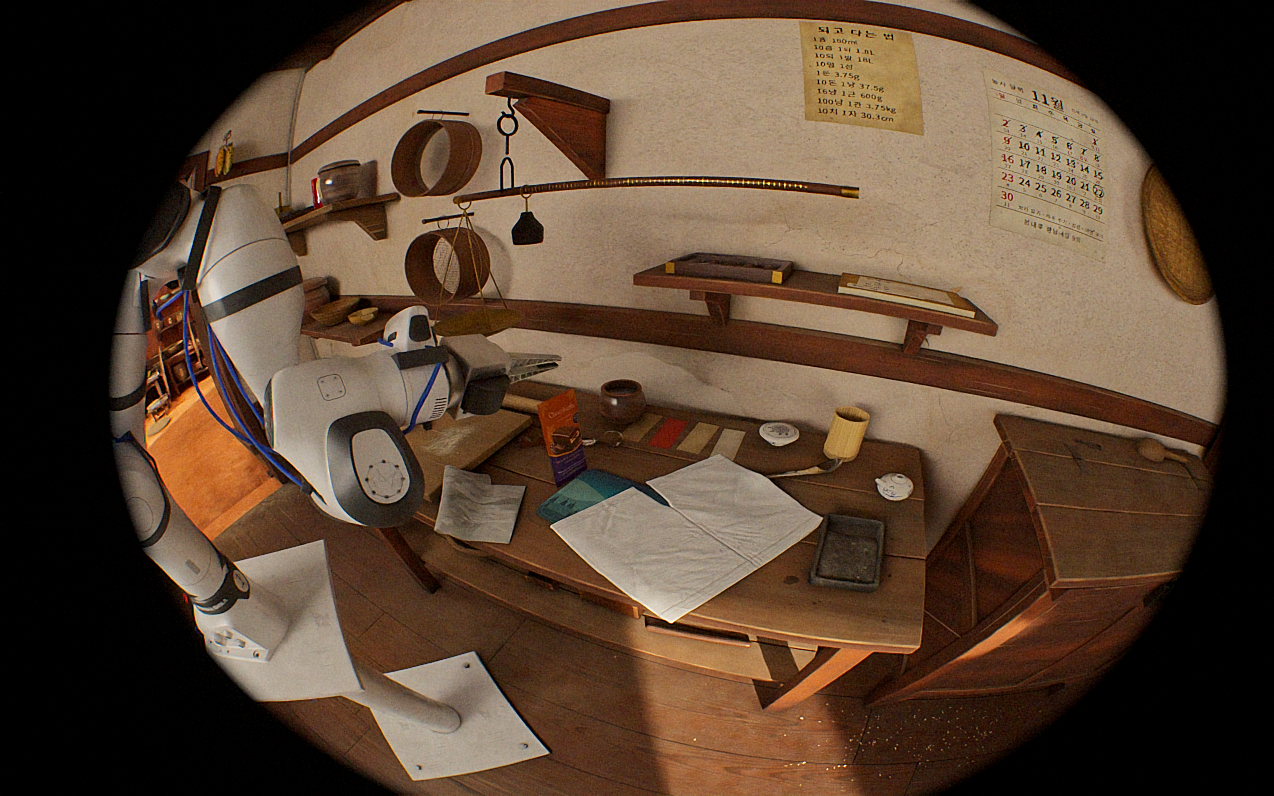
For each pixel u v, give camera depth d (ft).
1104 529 1.214
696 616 1.616
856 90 1.748
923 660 2.139
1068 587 1.041
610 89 2.231
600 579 1.799
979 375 2.402
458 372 1.279
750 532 2.067
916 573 1.722
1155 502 1.233
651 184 1.669
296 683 0.790
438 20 1.977
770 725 2.467
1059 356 2.102
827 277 2.385
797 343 2.802
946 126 1.666
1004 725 1.660
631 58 2.034
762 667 2.657
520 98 1.701
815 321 2.724
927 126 1.722
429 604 3.633
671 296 2.996
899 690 2.106
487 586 3.394
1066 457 1.843
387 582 3.801
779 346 2.861
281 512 4.469
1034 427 2.182
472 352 1.335
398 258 3.750
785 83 1.879
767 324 2.842
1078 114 1.069
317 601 1.298
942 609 2.366
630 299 3.120
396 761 1.523
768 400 3.164
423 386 1.133
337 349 5.185
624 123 2.371
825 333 2.716
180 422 6.317
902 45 1.388
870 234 2.282
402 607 3.506
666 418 3.178
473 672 2.868
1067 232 1.662
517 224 1.950
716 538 2.034
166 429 5.855
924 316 1.834
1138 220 1.264
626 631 3.047
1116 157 1.093
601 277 3.102
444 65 2.301
